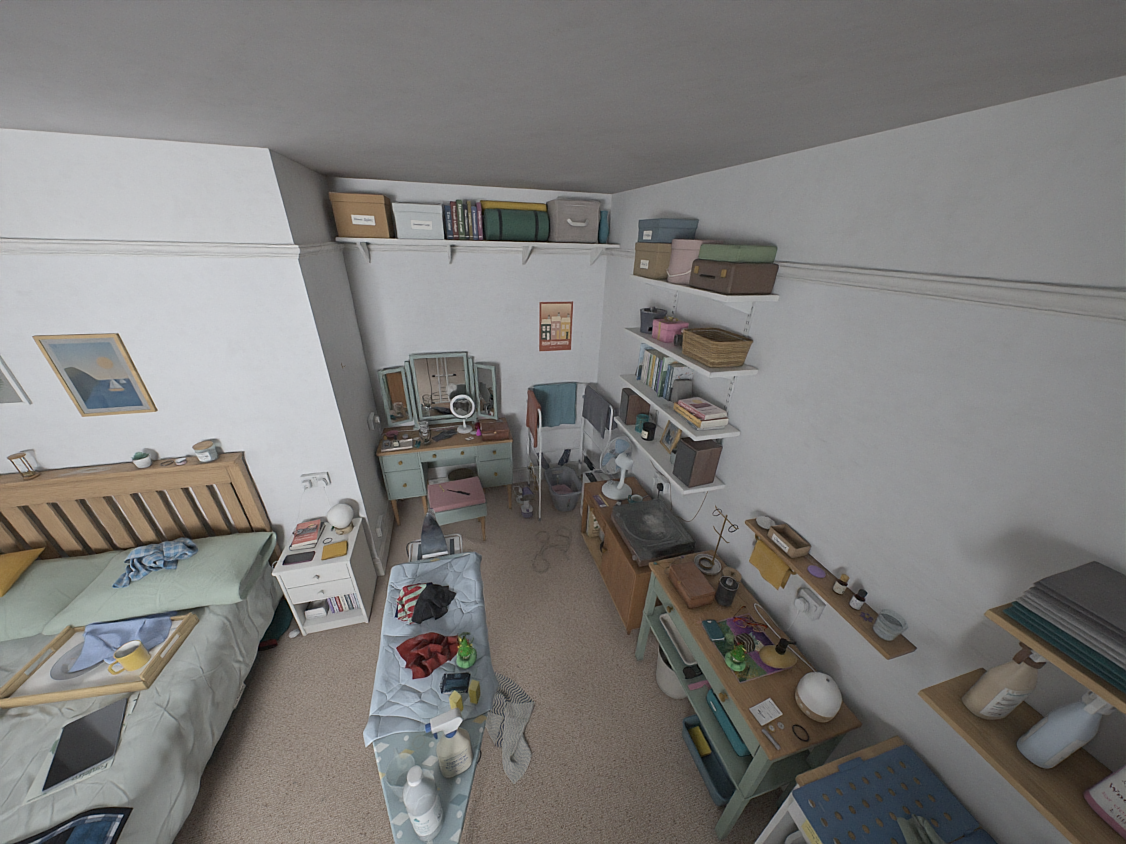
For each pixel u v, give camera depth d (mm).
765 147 1348
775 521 1663
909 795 1087
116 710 1475
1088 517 819
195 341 1855
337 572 2212
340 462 2331
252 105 1054
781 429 1583
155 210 1608
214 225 1680
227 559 2007
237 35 672
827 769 1140
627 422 2511
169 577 1868
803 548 1470
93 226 1581
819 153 1311
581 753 1863
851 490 1320
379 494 2984
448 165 1890
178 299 1764
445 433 3144
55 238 1568
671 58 709
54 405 1824
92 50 747
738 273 1433
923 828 986
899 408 1150
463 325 3060
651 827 1635
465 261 2853
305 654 2261
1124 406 761
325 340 2089
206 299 1792
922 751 1183
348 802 1681
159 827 1352
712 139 1263
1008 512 940
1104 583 736
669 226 1892
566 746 1887
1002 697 862
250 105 1055
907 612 1185
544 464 3803
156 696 1528
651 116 1046
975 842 1005
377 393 3127
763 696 1393
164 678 1589
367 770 1782
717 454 1858
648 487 2801
